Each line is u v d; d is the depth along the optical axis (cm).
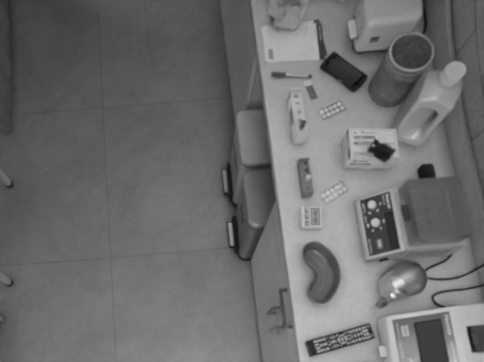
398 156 134.2
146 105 247.5
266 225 172.9
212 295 224.2
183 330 220.5
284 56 150.7
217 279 225.9
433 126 132.2
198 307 222.9
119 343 219.4
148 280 226.1
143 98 248.4
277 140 144.0
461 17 139.5
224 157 240.3
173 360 217.3
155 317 222.0
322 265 134.9
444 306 131.3
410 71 131.0
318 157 142.6
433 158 142.3
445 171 141.3
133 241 230.7
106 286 225.6
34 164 240.4
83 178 238.4
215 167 239.1
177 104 247.4
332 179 141.0
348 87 147.1
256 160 191.2
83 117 246.2
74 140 243.2
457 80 119.9
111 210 234.4
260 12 154.6
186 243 230.2
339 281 130.3
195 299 223.8
